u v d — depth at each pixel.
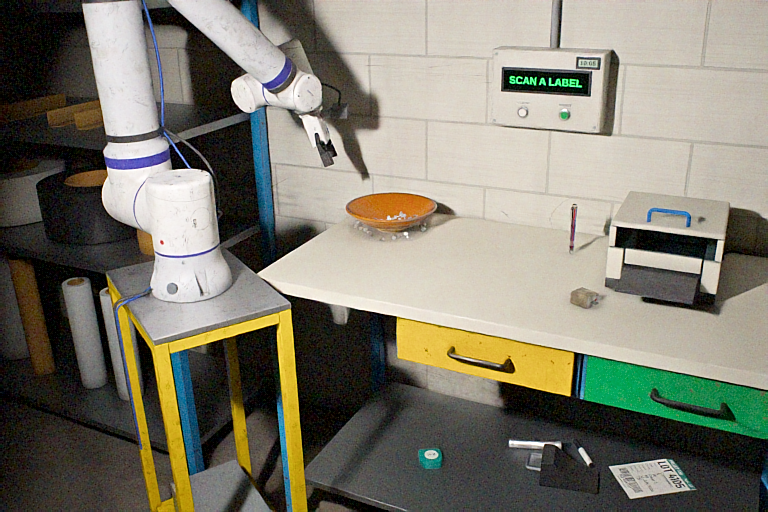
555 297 1.790
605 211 2.178
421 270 1.965
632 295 1.789
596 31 2.012
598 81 1.970
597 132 2.024
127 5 1.641
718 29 1.875
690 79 1.947
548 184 2.228
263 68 1.820
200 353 3.156
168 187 1.655
